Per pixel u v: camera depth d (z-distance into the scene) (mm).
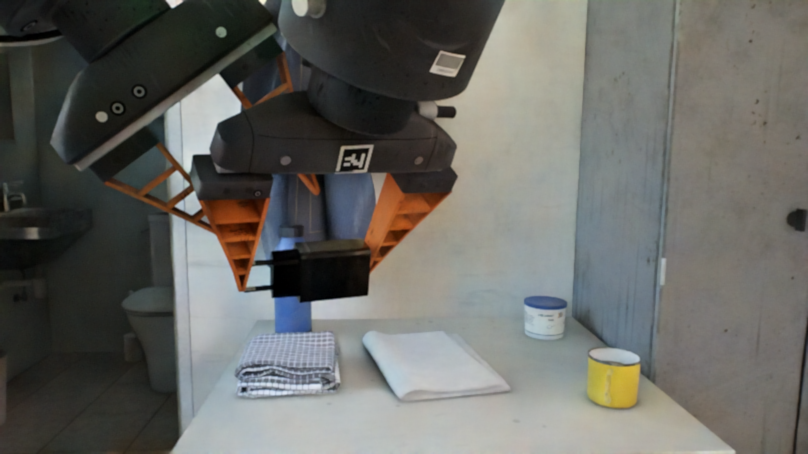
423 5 230
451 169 378
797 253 1089
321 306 1511
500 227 1510
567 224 1520
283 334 1117
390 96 256
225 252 334
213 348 1509
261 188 308
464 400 1002
